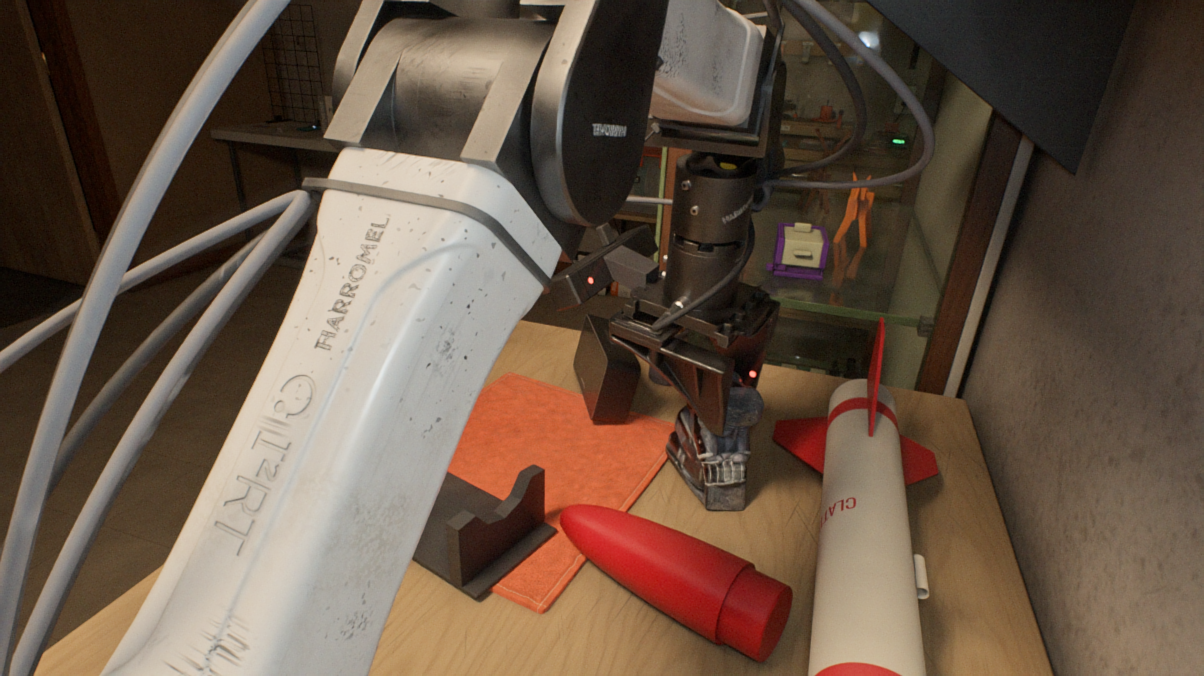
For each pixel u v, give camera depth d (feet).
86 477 6.556
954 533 1.803
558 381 2.499
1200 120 1.313
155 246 11.288
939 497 1.947
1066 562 1.524
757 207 1.647
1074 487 1.555
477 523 1.489
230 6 11.820
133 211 0.459
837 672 1.041
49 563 5.511
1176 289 1.282
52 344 9.156
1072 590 1.470
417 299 0.608
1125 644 1.228
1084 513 1.481
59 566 0.583
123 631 1.394
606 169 0.722
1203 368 1.150
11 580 0.493
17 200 10.884
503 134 0.612
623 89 0.714
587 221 0.710
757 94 1.320
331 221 0.659
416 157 0.651
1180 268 1.282
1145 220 1.458
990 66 1.798
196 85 0.472
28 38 9.399
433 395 0.654
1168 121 1.440
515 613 1.483
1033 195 2.289
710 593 1.355
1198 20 1.396
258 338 9.632
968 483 2.019
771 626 1.334
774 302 1.806
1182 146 1.362
